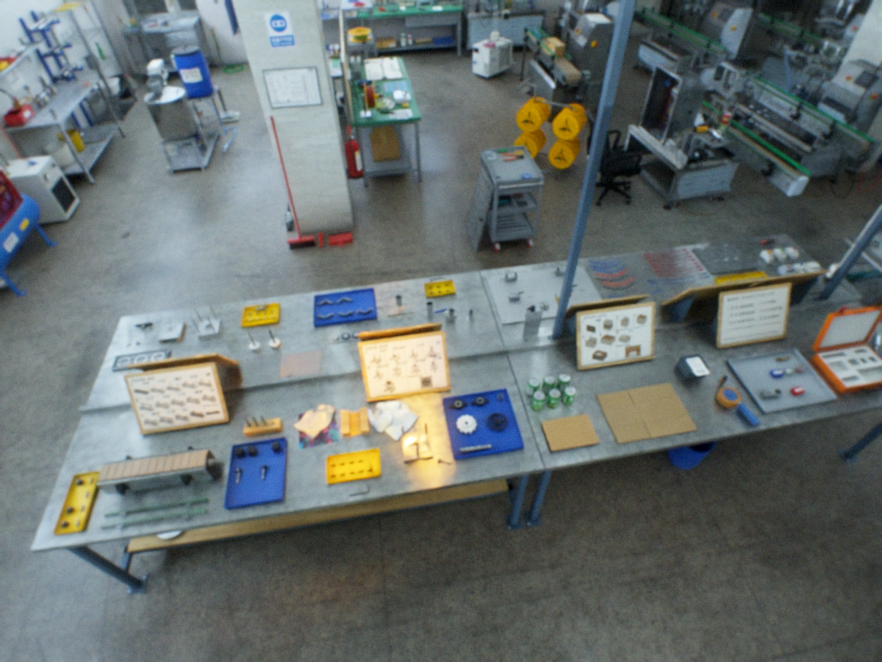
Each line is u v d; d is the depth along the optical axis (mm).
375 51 6563
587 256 4797
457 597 2720
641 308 2702
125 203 5659
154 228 5285
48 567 2847
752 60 8639
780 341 2874
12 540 2959
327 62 4299
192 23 8261
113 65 8007
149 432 2499
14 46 5658
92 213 5530
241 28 3700
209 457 2375
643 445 2421
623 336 2734
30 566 2851
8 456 3371
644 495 3107
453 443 2449
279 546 2930
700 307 3086
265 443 2465
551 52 6610
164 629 2621
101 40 7700
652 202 5444
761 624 2580
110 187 5927
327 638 2588
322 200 4892
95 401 2665
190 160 6195
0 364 3969
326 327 3027
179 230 5247
